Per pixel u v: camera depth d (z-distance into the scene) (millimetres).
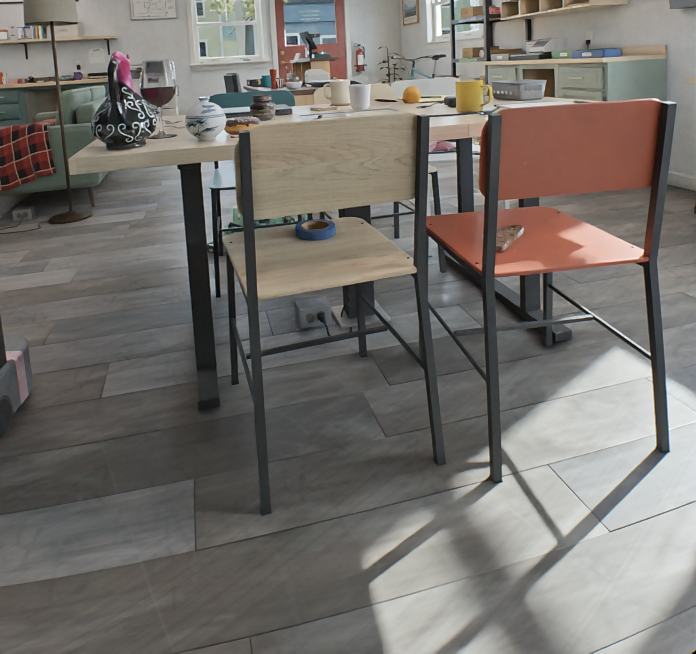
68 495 1080
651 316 1106
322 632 781
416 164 1073
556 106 1017
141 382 1477
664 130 1035
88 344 1705
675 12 3127
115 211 3370
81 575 893
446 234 1311
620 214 2730
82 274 2318
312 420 1282
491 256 1050
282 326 1754
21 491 1093
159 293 2073
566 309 1759
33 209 3325
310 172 1015
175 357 1599
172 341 1696
